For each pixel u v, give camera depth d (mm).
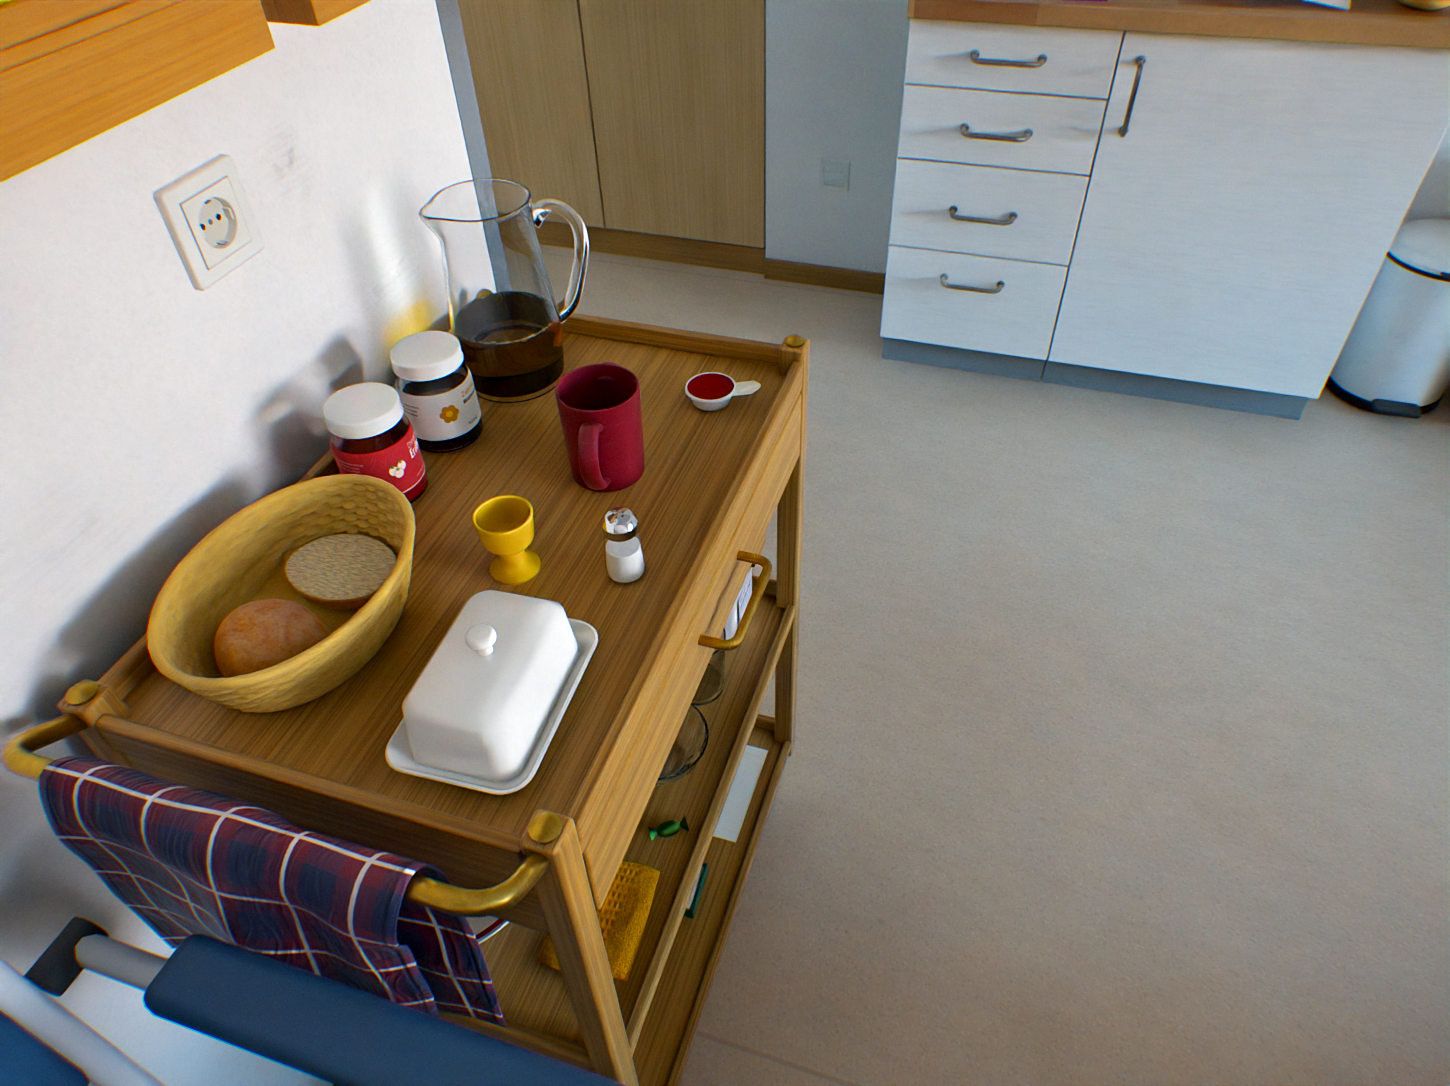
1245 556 1963
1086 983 1364
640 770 753
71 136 514
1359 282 1985
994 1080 1277
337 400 865
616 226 2905
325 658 712
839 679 1764
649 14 2471
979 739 1662
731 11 2404
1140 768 1612
